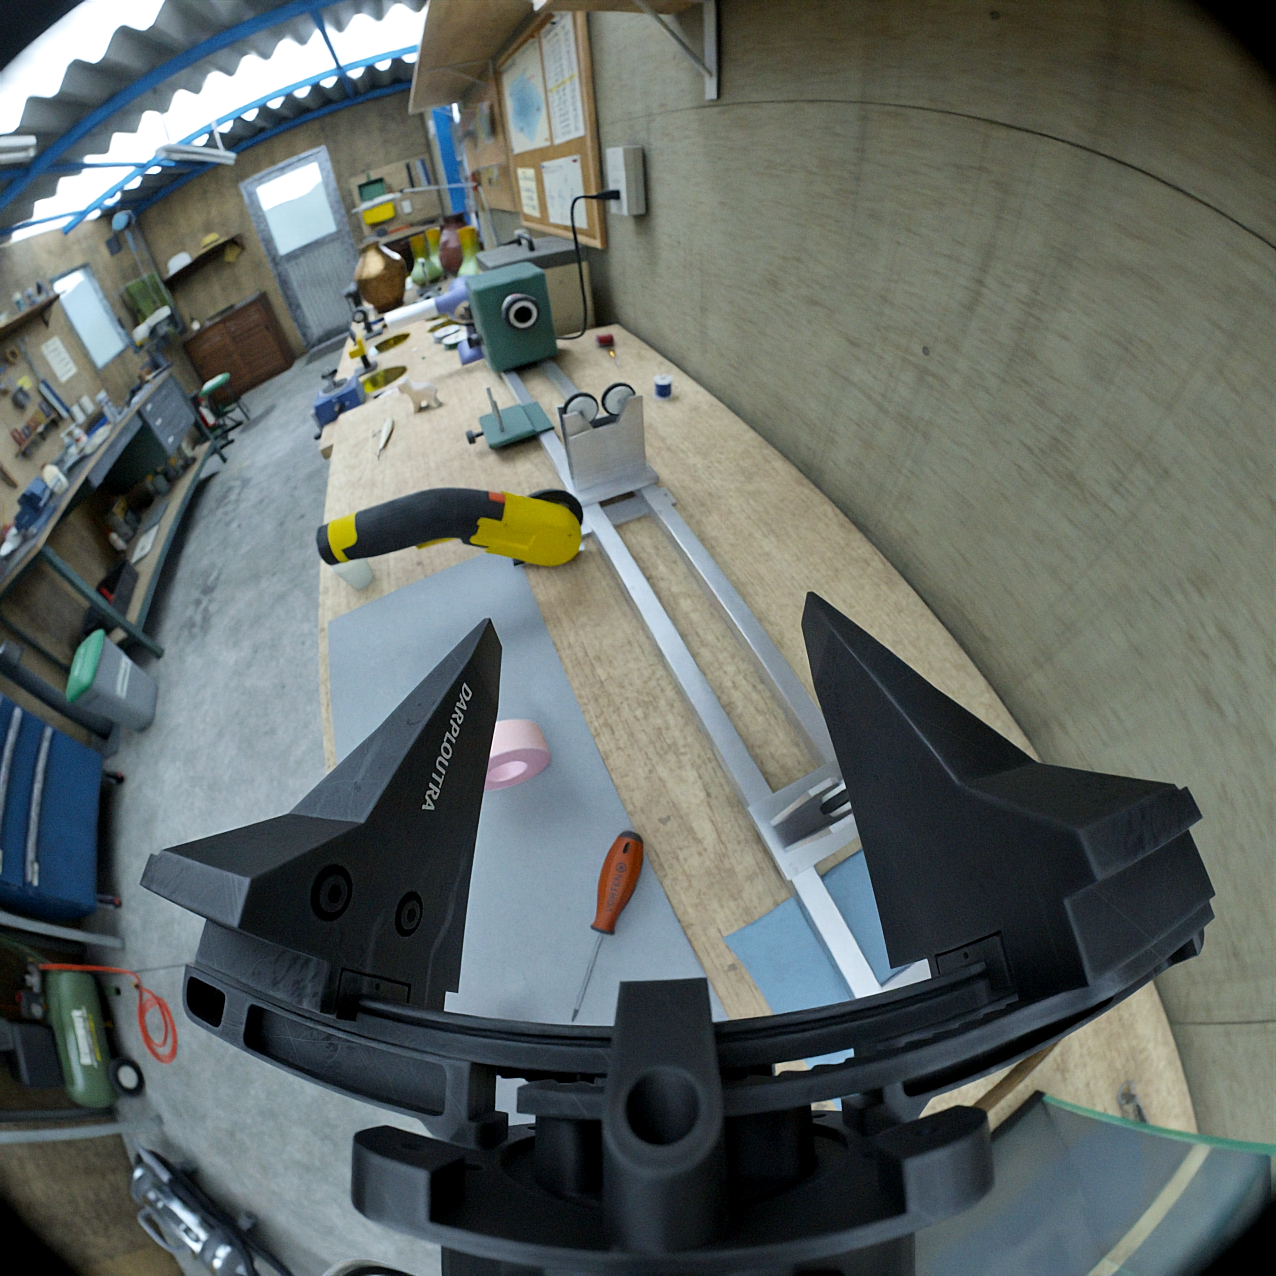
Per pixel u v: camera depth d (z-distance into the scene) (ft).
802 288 1.279
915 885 0.208
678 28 0.790
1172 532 0.540
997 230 0.591
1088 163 0.296
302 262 8.992
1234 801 0.437
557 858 1.045
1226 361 0.280
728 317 1.744
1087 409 0.638
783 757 1.163
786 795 1.015
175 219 5.286
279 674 4.461
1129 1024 0.542
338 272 9.900
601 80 1.351
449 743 0.267
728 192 1.278
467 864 0.280
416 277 4.774
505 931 0.946
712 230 1.497
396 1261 1.128
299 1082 2.131
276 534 5.882
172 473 6.329
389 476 1.952
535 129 2.206
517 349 2.243
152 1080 1.609
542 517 1.304
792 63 0.650
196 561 5.824
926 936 0.193
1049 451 0.783
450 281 4.960
